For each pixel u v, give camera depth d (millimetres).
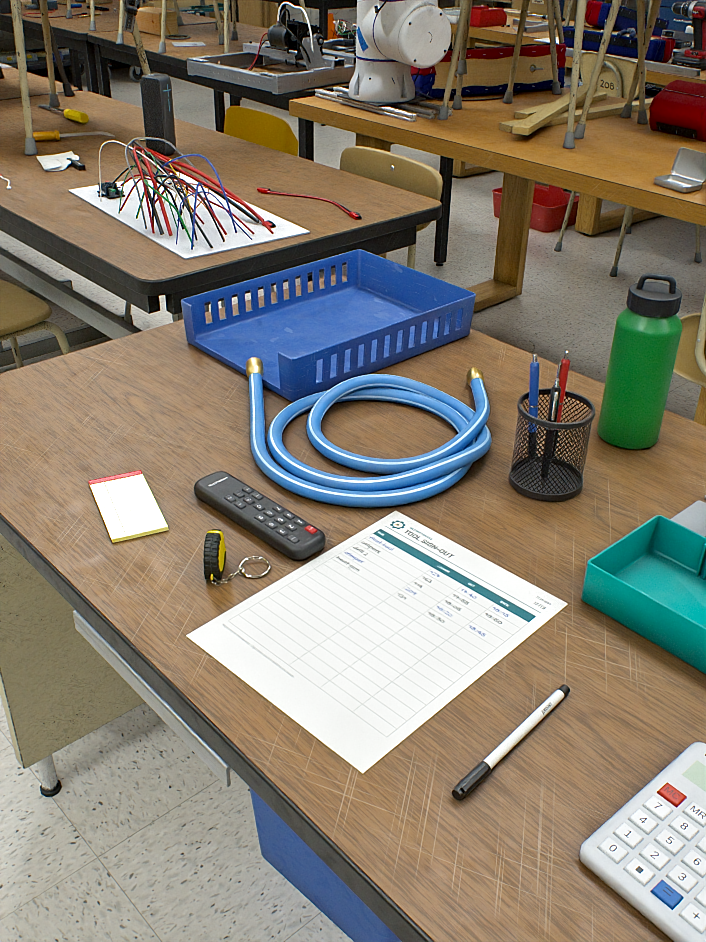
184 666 808
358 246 1927
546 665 817
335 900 1368
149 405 1204
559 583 913
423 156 5334
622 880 629
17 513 996
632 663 821
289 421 1162
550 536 979
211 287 1719
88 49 4103
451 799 697
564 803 695
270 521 959
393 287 1497
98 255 1700
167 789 1616
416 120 2698
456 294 1401
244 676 799
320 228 1854
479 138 2524
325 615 866
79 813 1572
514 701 781
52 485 1043
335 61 3120
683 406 2836
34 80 3108
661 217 4439
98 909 1427
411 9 2503
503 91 3040
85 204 1960
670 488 1060
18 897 1441
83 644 1508
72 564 925
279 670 805
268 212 1922
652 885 625
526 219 3377
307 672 804
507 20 4705
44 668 1474
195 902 1439
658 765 727
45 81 3096
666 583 910
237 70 3069
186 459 1094
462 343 1382
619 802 697
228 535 970
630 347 1067
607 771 721
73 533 968
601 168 2282
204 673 802
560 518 1006
